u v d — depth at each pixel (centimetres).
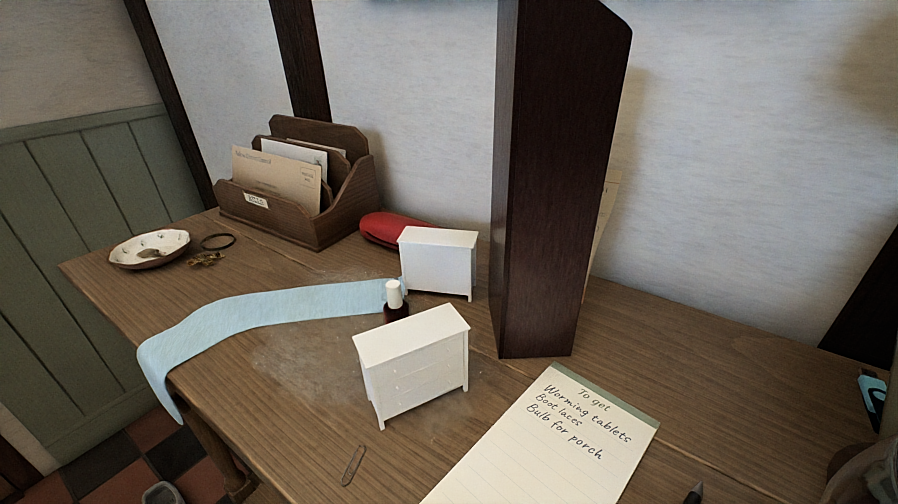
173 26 88.9
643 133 42.2
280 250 59.2
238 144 95.4
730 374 37.6
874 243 35.2
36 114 90.5
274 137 67.0
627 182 45.5
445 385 34.7
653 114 40.9
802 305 40.7
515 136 27.9
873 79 30.9
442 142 58.7
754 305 43.4
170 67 98.4
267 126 84.5
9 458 104.4
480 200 59.3
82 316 108.3
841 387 36.1
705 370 38.1
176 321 45.9
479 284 50.8
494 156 37.1
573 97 26.7
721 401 35.1
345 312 46.2
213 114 96.1
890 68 30.2
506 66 28.7
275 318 45.5
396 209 71.7
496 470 29.6
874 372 36.6
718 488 28.8
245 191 61.9
